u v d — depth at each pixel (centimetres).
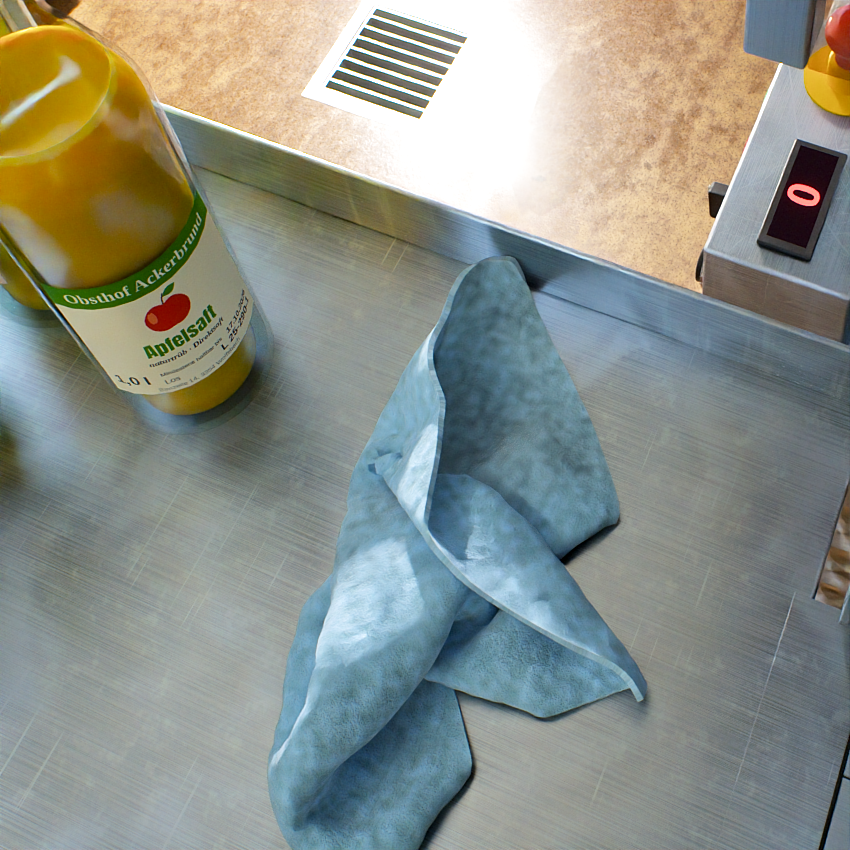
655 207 183.6
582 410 62.8
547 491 59.4
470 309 65.3
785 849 52.5
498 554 55.9
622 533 59.9
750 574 58.8
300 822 50.8
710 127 191.3
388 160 188.7
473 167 187.9
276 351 65.3
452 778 53.0
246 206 70.2
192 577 59.0
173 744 55.1
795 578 58.6
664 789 53.9
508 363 64.3
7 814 53.7
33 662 57.0
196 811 53.6
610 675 55.9
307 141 190.8
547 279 65.7
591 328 65.8
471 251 66.6
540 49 200.0
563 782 54.0
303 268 68.0
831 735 54.9
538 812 53.4
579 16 203.7
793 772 54.1
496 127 191.8
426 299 66.9
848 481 61.3
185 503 61.0
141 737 55.3
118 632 57.7
